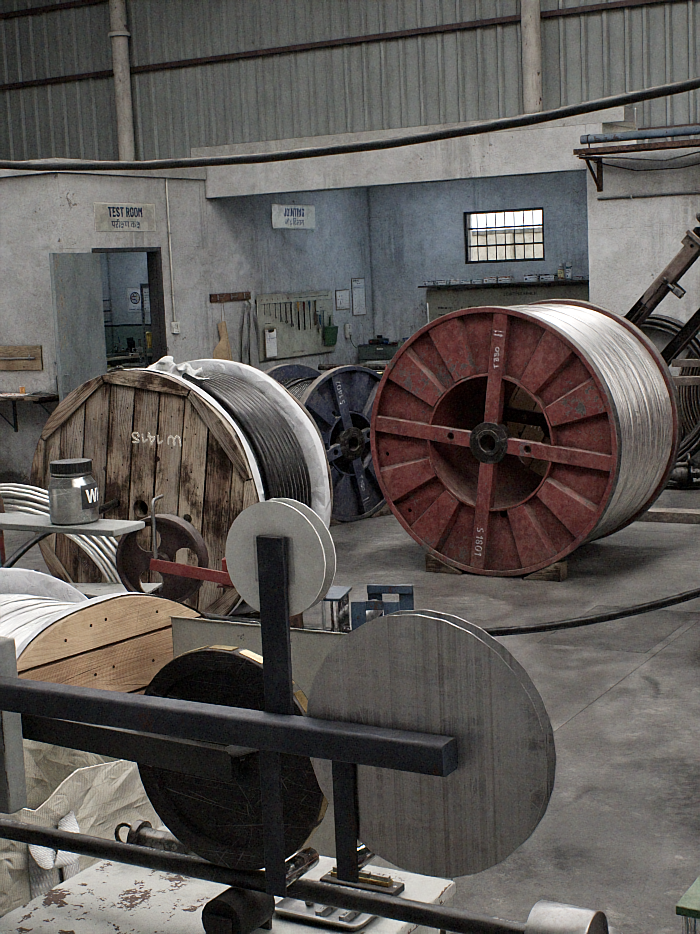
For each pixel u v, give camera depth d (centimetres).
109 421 743.2
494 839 175.3
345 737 179.0
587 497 844.1
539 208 1658.6
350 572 904.0
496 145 1312.6
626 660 679.6
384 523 1072.0
